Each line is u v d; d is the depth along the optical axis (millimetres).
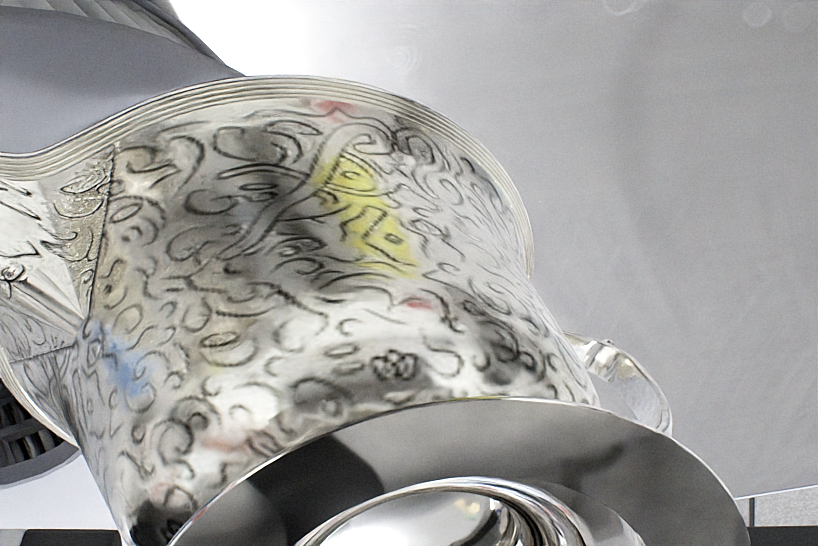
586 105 466
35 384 270
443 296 226
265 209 243
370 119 267
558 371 228
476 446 197
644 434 201
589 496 203
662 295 490
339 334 219
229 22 435
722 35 469
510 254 259
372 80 449
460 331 222
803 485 523
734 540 211
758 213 489
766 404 510
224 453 216
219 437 217
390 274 228
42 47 330
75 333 248
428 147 269
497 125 461
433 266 233
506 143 464
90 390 239
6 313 266
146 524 224
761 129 481
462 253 240
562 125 466
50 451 366
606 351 305
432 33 449
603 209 477
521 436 197
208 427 218
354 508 206
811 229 495
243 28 437
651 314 491
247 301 226
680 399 503
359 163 257
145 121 264
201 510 193
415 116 273
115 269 247
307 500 195
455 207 258
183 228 245
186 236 243
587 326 488
